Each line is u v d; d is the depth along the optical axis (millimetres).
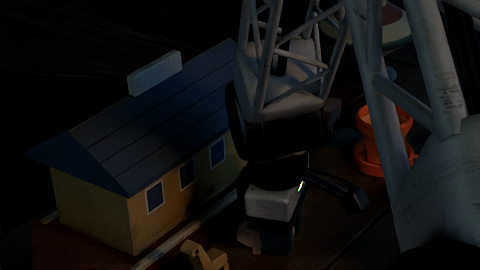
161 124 1148
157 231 1166
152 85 1175
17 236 1254
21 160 2079
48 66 3481
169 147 1132
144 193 1125
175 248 1172
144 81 1161
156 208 1151
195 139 1156
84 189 1145
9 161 2089
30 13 3929
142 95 1164
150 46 3590
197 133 1163
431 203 347
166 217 1173
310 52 980
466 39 387
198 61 1238
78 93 2279
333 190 1093
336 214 1262
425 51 346
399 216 393
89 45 3624
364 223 1241
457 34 388
